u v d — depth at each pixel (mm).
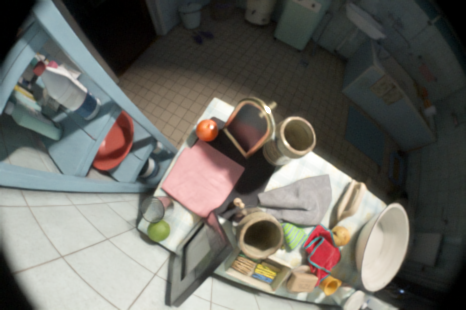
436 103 1052
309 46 1705
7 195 90
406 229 394
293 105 1449
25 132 267
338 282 370
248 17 1533
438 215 737
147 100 1297
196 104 1337
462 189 518
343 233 400
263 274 401
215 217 354
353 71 1427
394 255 400
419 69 942
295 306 376
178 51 1450
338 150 1412
